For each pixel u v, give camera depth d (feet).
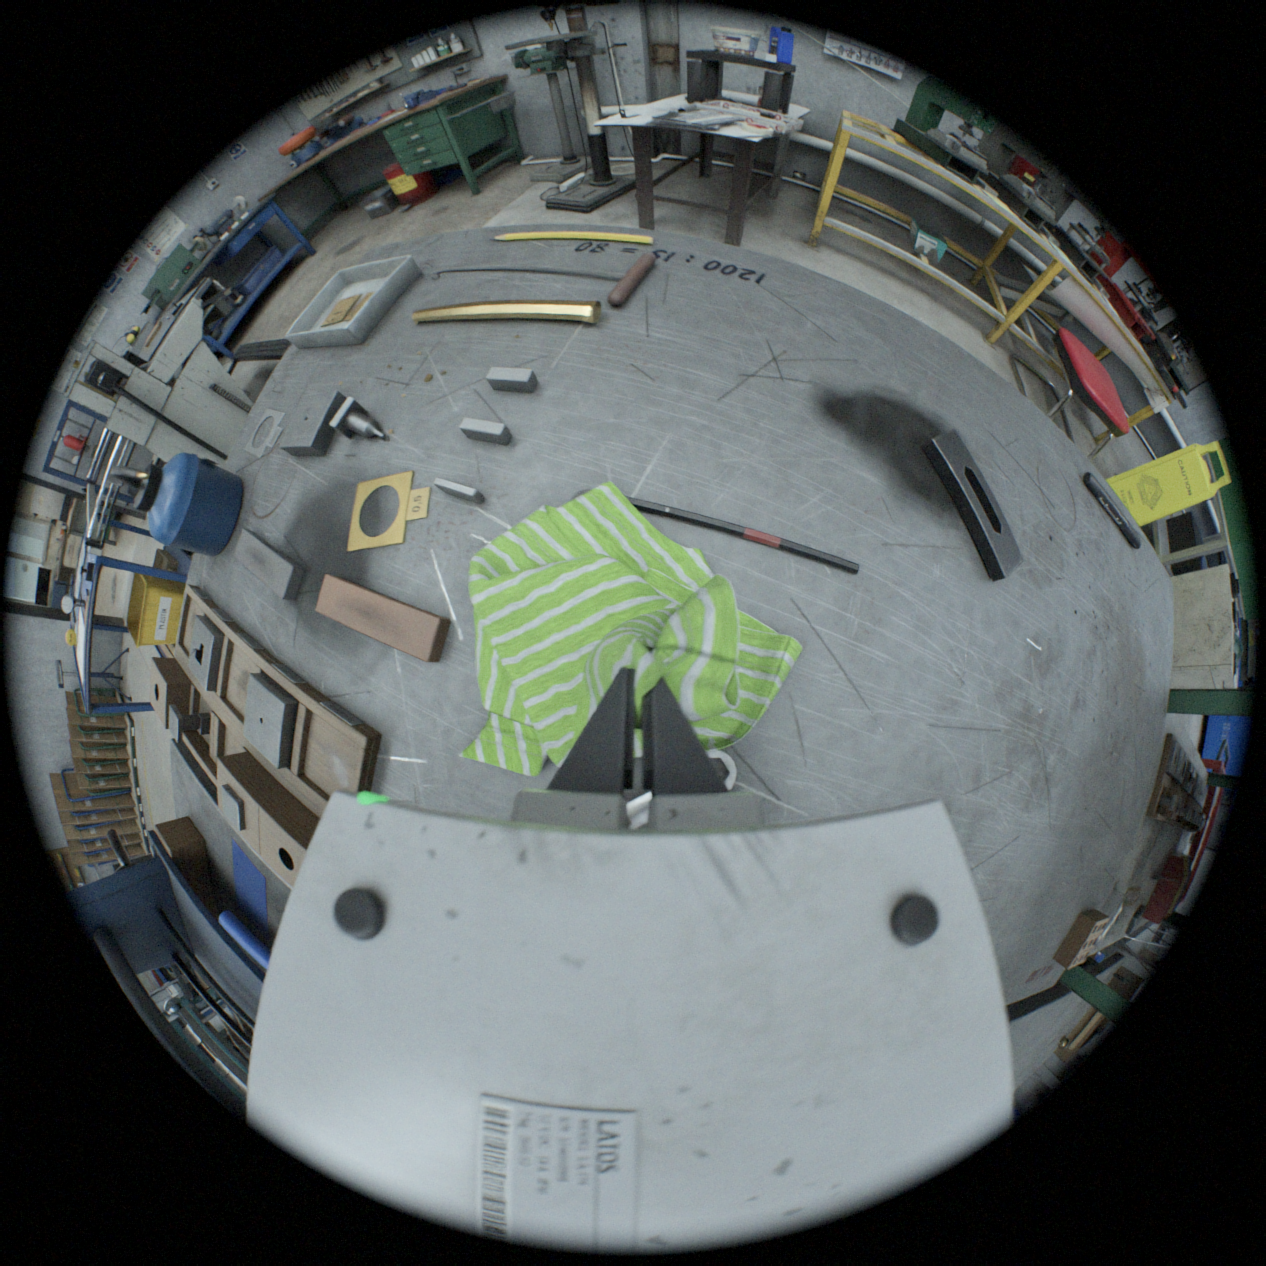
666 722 0.276
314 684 0.712
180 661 0.709
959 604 0.638
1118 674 0.566
